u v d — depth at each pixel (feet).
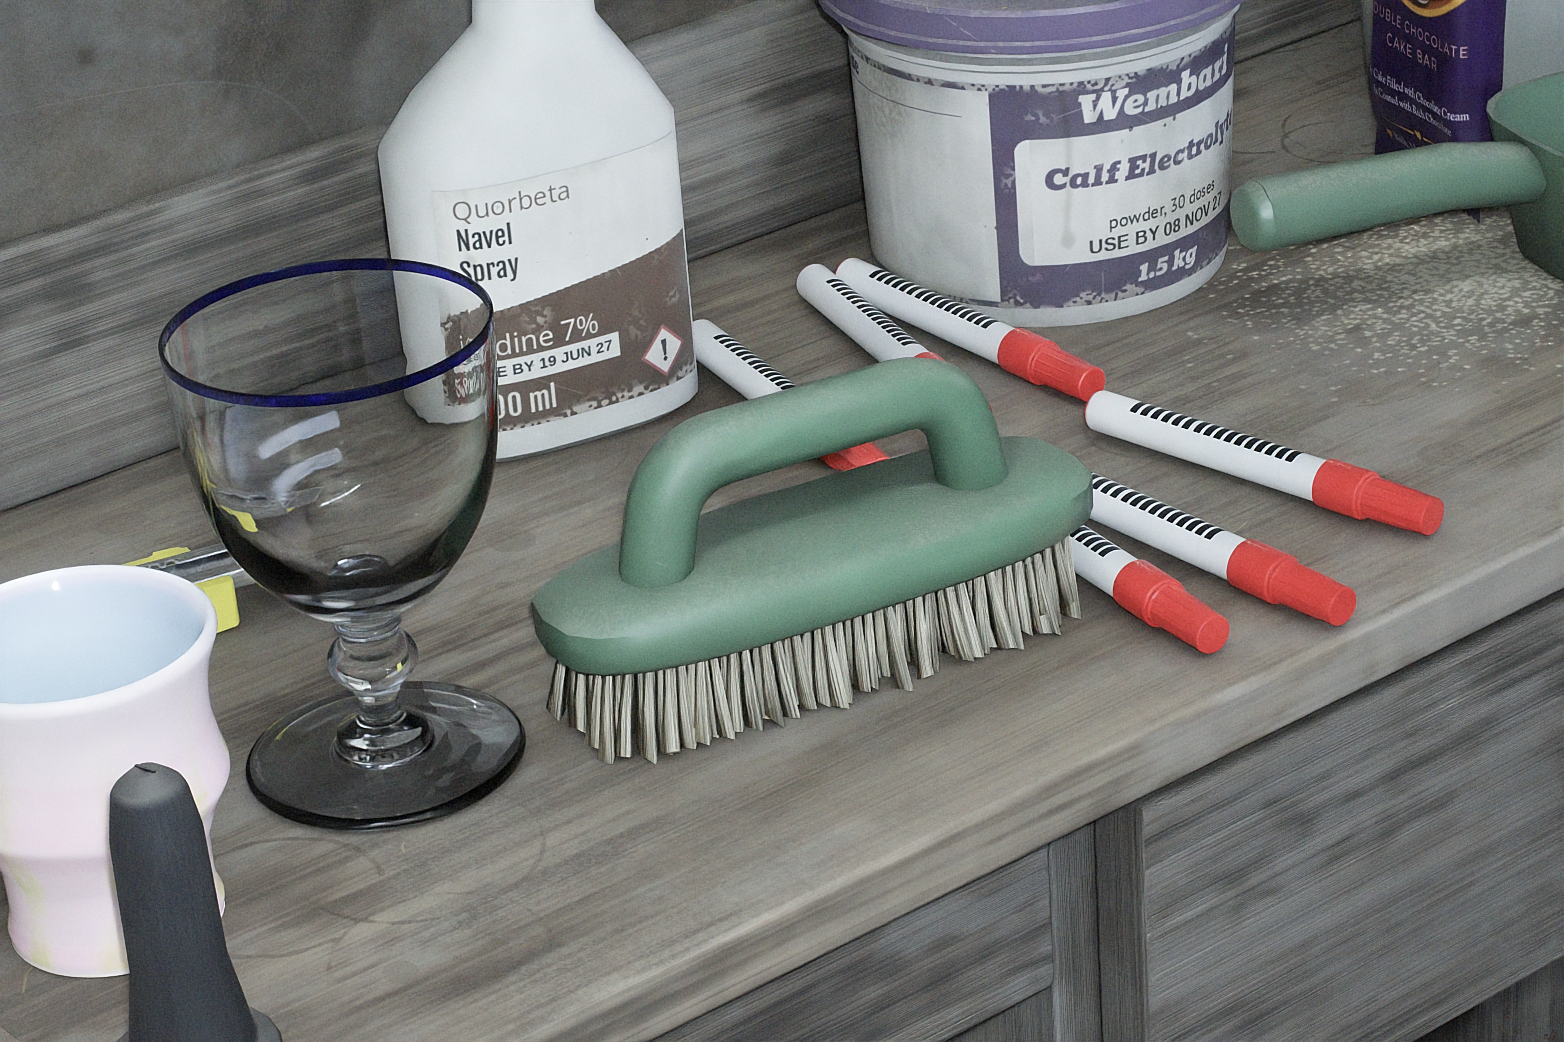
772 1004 3.401
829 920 3.305
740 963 3.253
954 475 3.619
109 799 3.146
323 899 3.333
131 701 3.102
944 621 3.624
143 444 4.167
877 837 3.358
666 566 3.485
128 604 3.298
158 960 3.005
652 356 4.123
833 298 4.338
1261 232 4.116
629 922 3.263
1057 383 4.139
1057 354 4.150
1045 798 3.429
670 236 4.089
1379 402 4.086
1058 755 3.464
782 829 3.382
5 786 3.147
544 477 4.070
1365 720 3.708
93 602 3.304
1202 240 4.365
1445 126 4.478
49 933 3.238
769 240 4.623
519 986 3.186
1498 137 4.308
